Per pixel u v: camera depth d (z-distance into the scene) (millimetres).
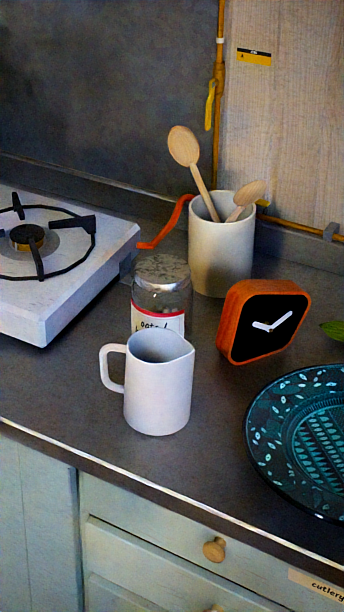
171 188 2070
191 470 1570
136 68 1986
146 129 2038
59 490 1755
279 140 1899
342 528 1467
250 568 1577
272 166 1933
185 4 1865
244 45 1843
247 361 1755
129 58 1984
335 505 1453
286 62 1822
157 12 1904
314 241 1929
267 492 1526
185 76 1933
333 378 1656
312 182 1893
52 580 1889
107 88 2045
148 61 1963
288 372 1664
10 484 1827
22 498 1828
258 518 1489
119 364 1775
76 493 1756
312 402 1626
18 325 1800
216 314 1866
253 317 1717
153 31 1927
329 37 1751
